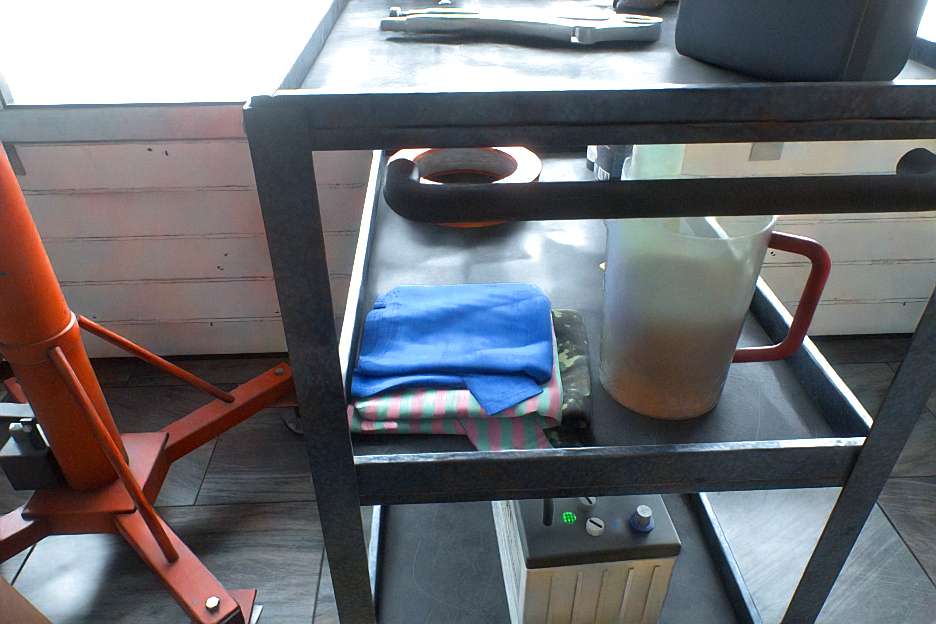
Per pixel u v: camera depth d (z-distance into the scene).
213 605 0.891
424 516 0.995
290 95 0.383
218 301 1.473
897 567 1.117
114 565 1.122
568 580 0.768
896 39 0.424
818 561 0.651
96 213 1.344
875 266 1.507
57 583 1.094
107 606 1.060
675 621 0.858
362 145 0.401
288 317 0.462
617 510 0.791
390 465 0.555
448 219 0.369
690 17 0.492
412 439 0.626
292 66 0.442
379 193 1.083
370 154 1.303
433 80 0.472
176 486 1.263
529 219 0.373
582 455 0.562
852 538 0.633
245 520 1.198
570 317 0.751
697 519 0.994
